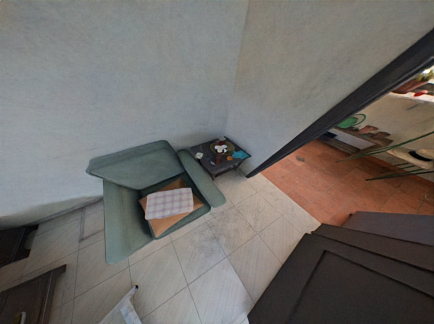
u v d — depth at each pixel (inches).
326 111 15.58
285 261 33.47
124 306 24.95
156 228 24.17
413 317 14.64
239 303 28.32
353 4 9.85
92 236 37.66
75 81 14.74
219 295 29.17
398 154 43.39
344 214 43.14
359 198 47.62
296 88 16.90
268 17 14.87
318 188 50.70
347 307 18.77
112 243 20.14
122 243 20.25
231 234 38.37
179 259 33.90
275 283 29.48
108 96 17.72
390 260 21.24
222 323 26.29
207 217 41.99
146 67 16.76
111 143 25.45
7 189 23.65
